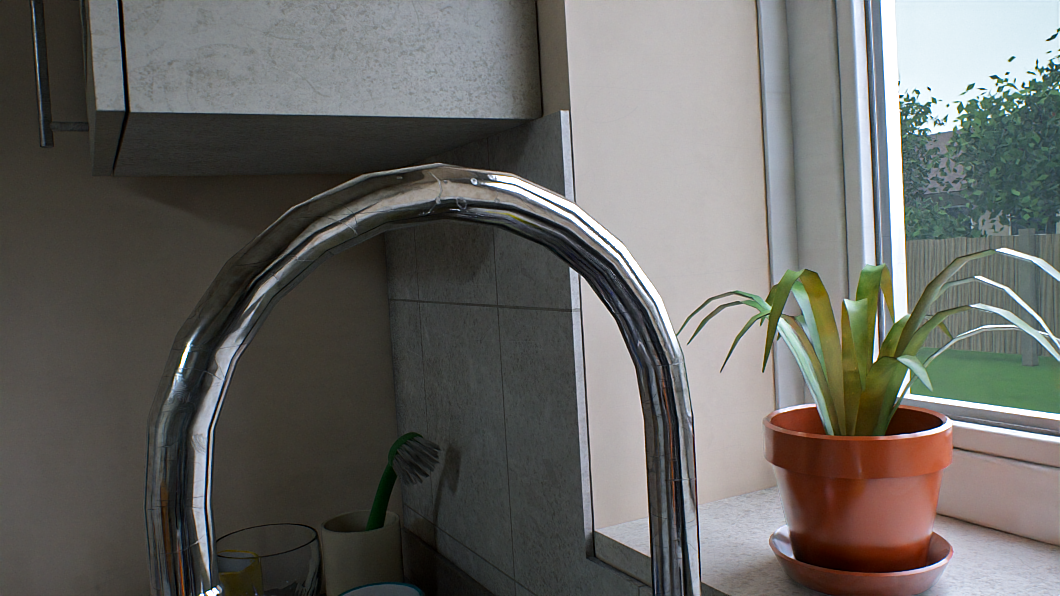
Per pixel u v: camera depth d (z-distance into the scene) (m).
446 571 0.912
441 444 0.909
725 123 0.708
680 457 0.379
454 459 0.879
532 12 0.669
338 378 1.008
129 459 0.905
